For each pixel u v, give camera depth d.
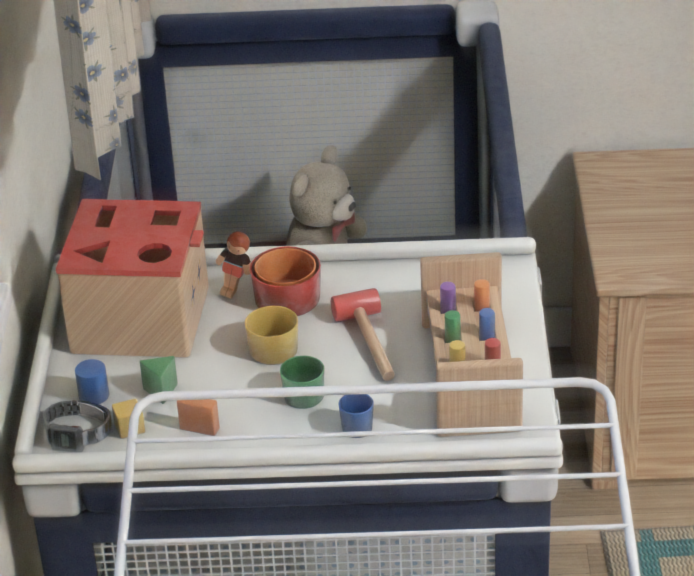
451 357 2.360
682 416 3.333
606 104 3.457
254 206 3.577
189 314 2.502
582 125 3.481
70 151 3.014
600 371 3.275
